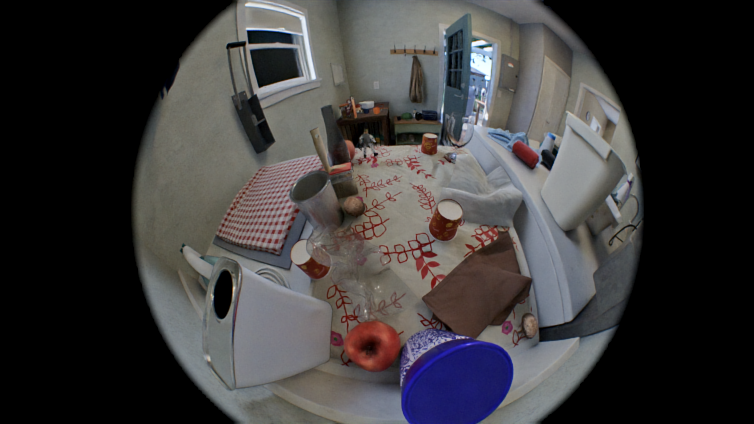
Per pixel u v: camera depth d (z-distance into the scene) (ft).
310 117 3.289
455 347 0.203
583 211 0.330
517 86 4.119
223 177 1.160
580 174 0.314
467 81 3.354
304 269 0.649
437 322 0.572
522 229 0.841
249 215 1.097
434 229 0.836
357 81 5.658
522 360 0.247
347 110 4.679
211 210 0.979
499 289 0.550
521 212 0.858
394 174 1.289
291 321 0.328
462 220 0.934
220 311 0.169
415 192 1.129
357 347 0.394
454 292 0.646
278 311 0.289
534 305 0.478
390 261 0.806
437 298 0.638
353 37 3.657
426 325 0.570
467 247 0.808
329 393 0.233
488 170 1.332
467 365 0.168
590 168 0.222
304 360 0.301
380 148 1.622
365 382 0.377
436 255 0.802
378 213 1.028
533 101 3.510
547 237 0.568
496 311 0.504
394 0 1.871
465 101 3.970
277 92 1.769
